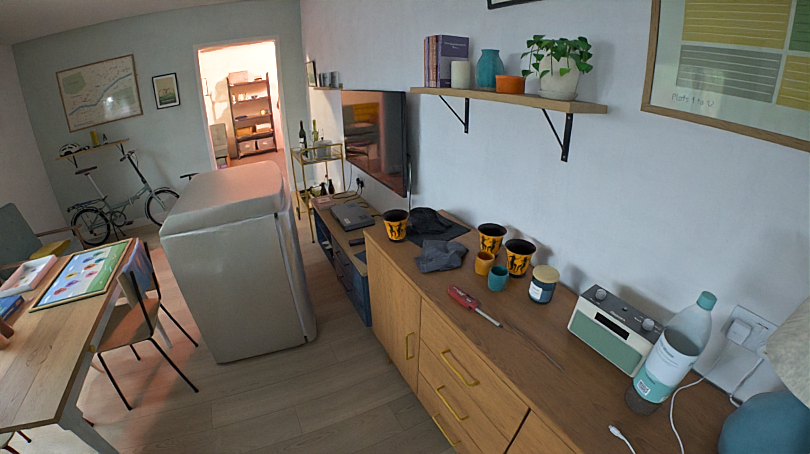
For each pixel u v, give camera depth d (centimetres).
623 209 70.1
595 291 69.2
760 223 39.1
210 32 293.1
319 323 192.7
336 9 221.8
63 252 188.0
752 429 28.9
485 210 124.7
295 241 149.4
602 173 73.9
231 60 568.4
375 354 169.2
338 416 131.9
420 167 164.2
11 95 188.7
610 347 61.0
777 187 35.2
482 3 94.7
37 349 66.9
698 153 49.1
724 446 33.4
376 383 150.5
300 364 161.4
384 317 135.6
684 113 48.7
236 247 133.9
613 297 66.2
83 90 243.4
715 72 40.7
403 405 137.7
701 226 51.2
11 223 164.2
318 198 248.3
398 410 135.1
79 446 92.8
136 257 117.7
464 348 78.6
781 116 31.8
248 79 584.8
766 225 38.1
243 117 597.6
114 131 279.8
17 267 160.1
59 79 224.0
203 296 135.3
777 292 36.7
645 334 53.6
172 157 327.2
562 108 61.5
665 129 54.9
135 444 102.4
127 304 135.7
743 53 34.8
